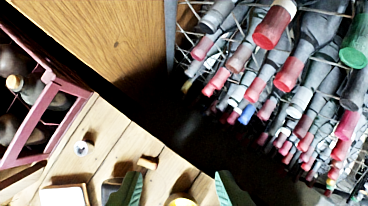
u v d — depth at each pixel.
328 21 0.278
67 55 1.362
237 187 0.132
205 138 1.365
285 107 0.573
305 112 0.441
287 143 0.714
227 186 0.134
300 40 0.299
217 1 0.298
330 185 0.585
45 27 0.228
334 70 0.419
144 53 0.650
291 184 1.369
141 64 0.696
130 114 1.351
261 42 0.238
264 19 0.229
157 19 0.554
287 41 0.421
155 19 0.541
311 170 0.787
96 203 0.473
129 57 0.560
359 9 0.163
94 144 0.487
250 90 0.430
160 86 1.336
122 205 0.110
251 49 0.367
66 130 0.478
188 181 0.492
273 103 0.504
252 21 0.367
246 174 1.358
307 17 0.290
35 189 0.465
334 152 0.369
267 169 1.369
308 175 0.784
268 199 1.350
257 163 1.369
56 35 0.256
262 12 0.352
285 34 0.424
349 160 0.563
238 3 0.313
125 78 0.642
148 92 1.114
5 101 0.380
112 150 0.489
